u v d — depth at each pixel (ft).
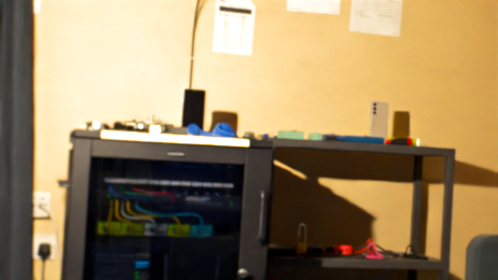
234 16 12.173
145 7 11.855
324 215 12.444
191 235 10.057
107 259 9.839
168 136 9.709
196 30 12.030
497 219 13.157
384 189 12.694
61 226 11.491
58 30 11.547
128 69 11.773
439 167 12.931
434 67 12.952
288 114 12.344
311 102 12.437
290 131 11.294
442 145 12.953
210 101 12.056
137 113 11.790
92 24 11.664
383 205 12.683
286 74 12.351
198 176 10.105
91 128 9.789
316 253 11.401
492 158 13.162
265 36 12.285
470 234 13.034
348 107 12.582
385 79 12.743
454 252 12.958
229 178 10.200
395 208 12.731
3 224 11.012
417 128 12.855
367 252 11.647
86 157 9.472
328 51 12.524
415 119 12.850
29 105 11.074
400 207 12.752
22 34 10.982
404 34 12.839
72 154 9.601
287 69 12.357
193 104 10.858
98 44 11.678
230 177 10.204
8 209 10.958
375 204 12.651
